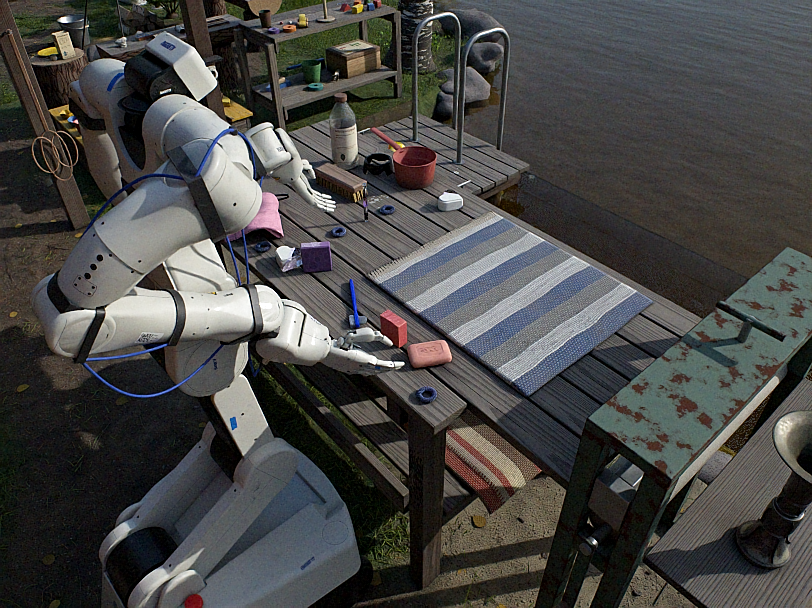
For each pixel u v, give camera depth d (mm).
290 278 1638
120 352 2600
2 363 2553
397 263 1667
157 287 1129
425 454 1407
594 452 1002
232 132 845
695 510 1141
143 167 987
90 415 2341
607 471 1041
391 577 1854
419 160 2046
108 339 862
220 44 4605
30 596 1812
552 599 1326
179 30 4405
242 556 1512
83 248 790
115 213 792
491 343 1430
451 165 3811
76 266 792
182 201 786
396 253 1718
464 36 5830
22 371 2520
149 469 2152
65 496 2068
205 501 1571
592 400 1308
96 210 3431
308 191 1591
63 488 2094
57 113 3847
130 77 944
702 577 1044
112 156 1167
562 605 1236
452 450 1792
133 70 937
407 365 1392
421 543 1657
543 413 1283
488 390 1333
